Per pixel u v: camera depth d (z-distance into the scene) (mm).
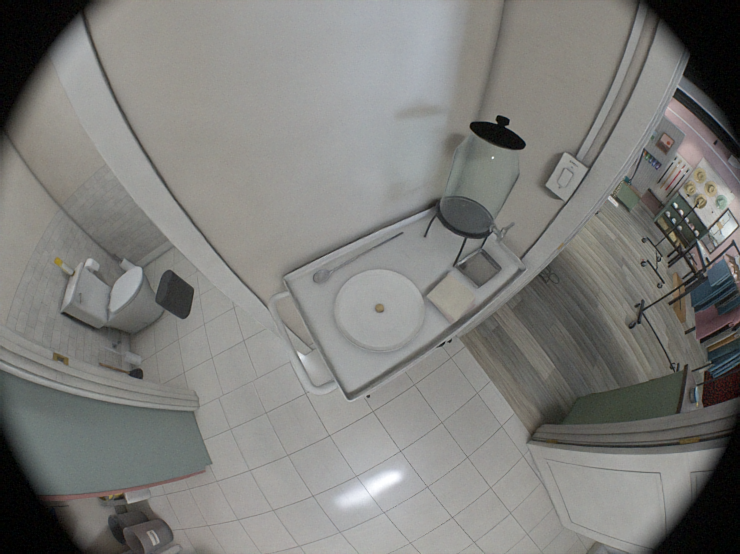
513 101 411
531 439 972
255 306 682
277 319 542
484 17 243
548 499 697
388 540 702
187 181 298
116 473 295
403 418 1131
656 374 952
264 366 1290
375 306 602
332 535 721
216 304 1522
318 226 594
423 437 1064
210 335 1386
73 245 826
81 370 378
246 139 311
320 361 1319
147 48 92
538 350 1295
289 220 520
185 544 471
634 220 2319
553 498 666
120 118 136
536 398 1116
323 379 1259
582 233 1965
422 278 653
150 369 1193
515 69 337
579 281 1598
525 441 972
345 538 712
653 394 426
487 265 674
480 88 445
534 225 583
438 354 1332
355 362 527
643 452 232
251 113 279
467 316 586
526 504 720
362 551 657
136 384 678
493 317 1451
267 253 560
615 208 2422
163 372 1198
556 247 531
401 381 1250
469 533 677
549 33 191
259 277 610
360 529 750
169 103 181
